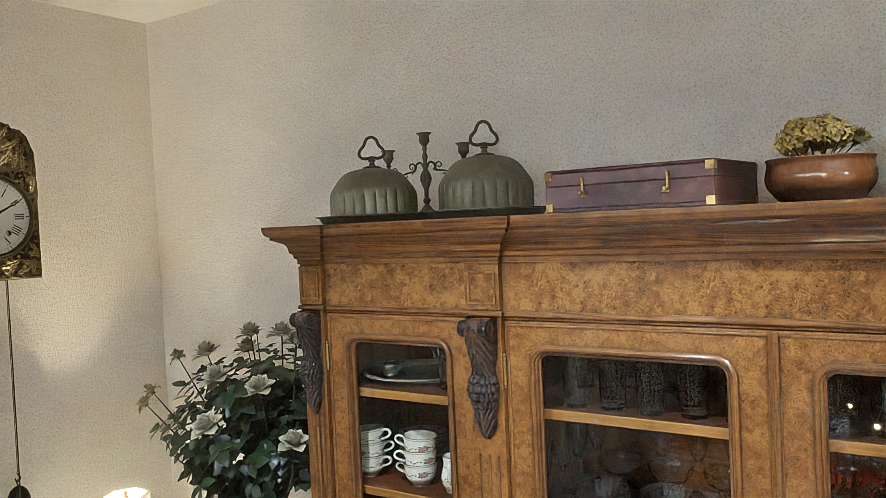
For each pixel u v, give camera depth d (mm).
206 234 3023
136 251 3107
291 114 2739
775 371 1435
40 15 2817
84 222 2935
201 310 3063
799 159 1449
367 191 2029
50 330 2824
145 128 3150
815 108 1812
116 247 3038
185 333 3125
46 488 2803
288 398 2458
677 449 2002
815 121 1477
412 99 2446
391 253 1933
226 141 2932
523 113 2232
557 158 2181
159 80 3132
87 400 2932
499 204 1853
